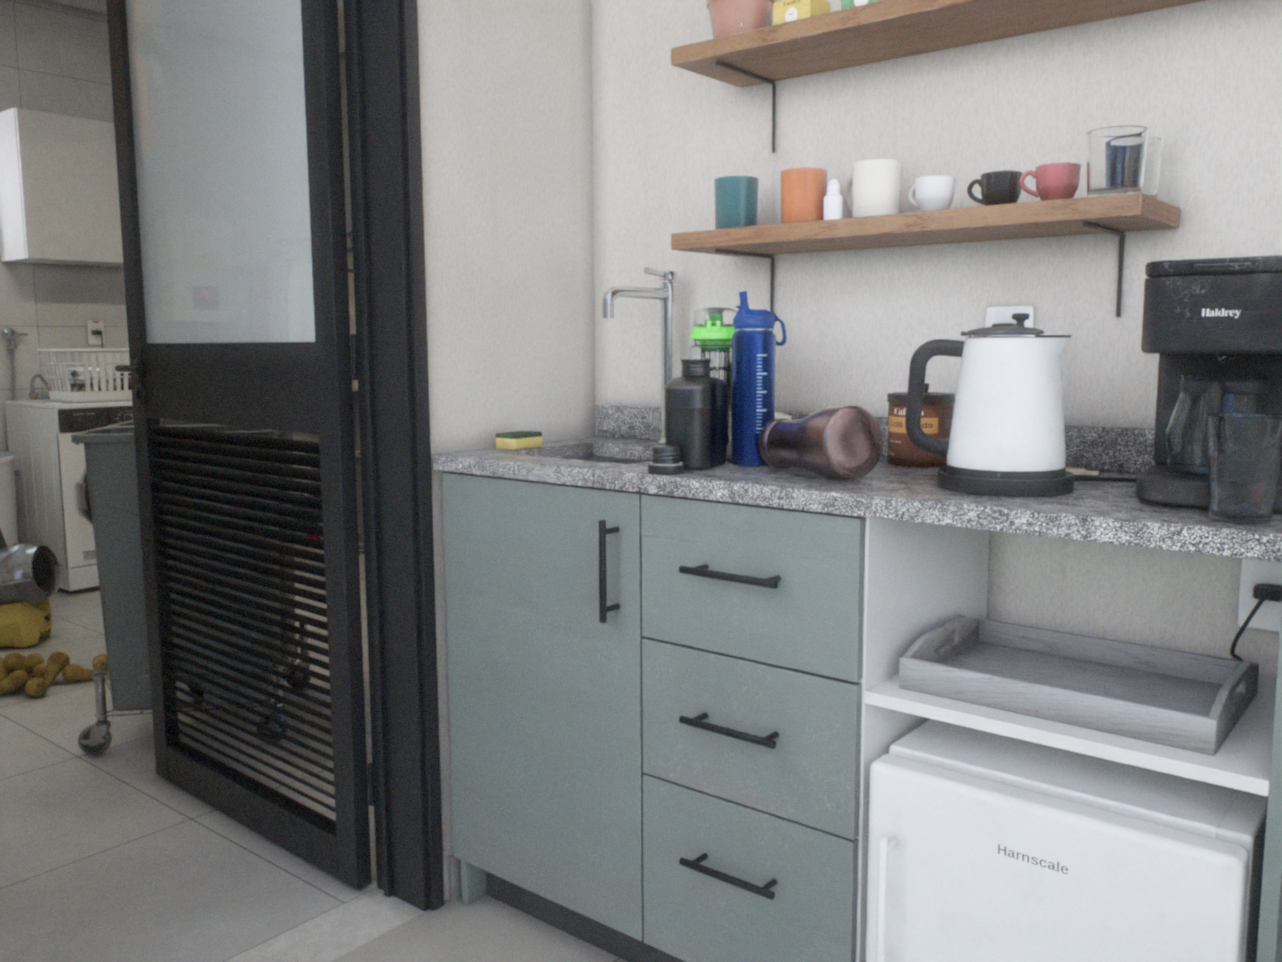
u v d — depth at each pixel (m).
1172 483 1.279
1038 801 1.333
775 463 1.694
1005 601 1.801
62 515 4.659
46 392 5.154
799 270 1.989
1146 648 1.530
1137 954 1.259
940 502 1.350
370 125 1.931
